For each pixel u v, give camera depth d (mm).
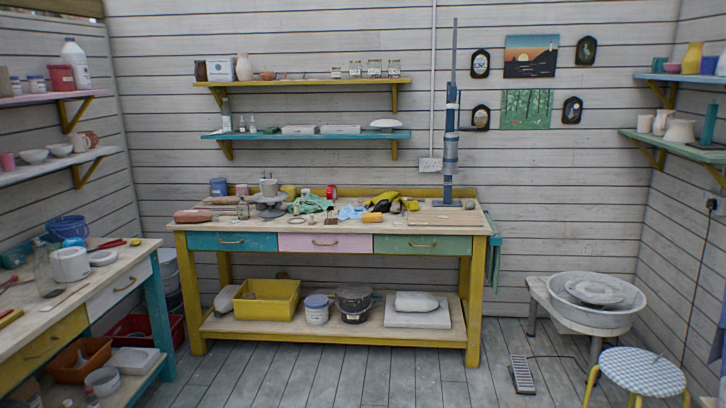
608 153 2843
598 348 2468
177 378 2676
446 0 2677
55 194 2510
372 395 2506
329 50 2823
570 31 2661
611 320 2329
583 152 2855
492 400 2451
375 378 2641
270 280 3106
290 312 2849
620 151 2832
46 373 2427
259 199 2642
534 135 2854
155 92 3007
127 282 2214
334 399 2490
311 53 2839
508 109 2813
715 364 2243
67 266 1962
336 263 3245
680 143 2273
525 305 3199
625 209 2934
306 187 3099
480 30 2706
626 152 2830
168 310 3149
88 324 1947
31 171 2049
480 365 2735
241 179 3128
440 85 2820
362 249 2554
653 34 2624
